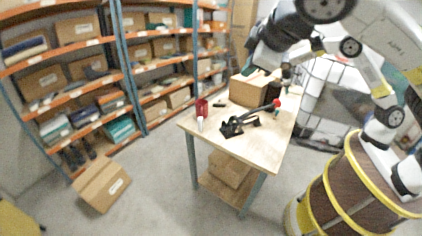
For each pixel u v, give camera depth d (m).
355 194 0.572
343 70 1.124
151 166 1.460
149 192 1.218
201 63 2.288
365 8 0.092
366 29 0.112
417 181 0.255
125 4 1.266
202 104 0.873
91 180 0.969
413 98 0.160
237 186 1.104
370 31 0.111
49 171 1.153
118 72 1.295
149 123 1.859
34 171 0.982
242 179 1.157
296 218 0.900
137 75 1.868
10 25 0.430
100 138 1.555
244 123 0.779
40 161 1.040
